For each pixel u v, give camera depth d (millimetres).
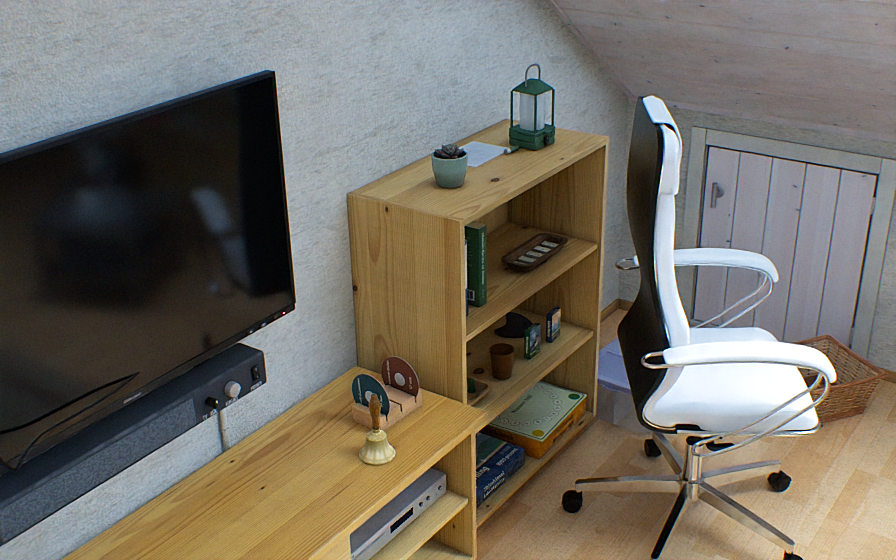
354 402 2655
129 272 2065
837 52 2919
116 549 2171
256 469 2409
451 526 2798
